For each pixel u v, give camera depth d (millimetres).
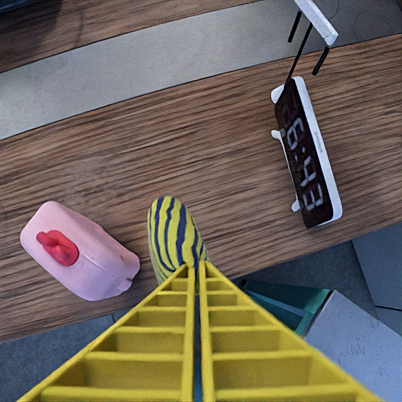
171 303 113
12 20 493
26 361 1218
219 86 459
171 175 433
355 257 1294
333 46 473
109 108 454
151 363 72
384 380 384
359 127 445
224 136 443
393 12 488
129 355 74
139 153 439
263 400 59
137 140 443
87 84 463
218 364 73
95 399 59
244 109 451
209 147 440
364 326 398
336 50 472
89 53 474
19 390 1194
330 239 413
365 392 58
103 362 72
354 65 466
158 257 163
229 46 473
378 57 469
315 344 395
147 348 86
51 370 1211
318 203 358
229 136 443
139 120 449
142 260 410
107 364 72
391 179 429
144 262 410
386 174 431
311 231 416
